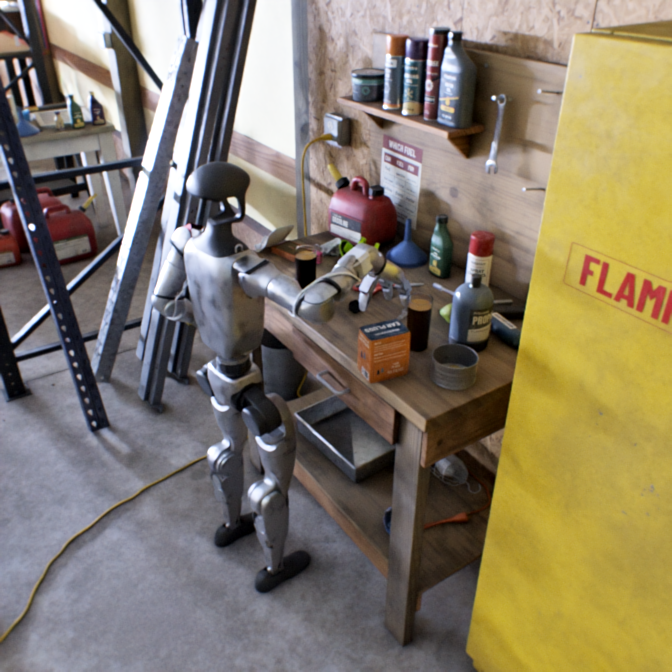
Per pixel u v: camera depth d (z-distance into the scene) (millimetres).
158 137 2670
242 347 1688
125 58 4426
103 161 3943
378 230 2135
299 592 2077
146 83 4437
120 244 2928
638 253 995
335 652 1904
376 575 2131
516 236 1835
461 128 1772
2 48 5289
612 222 1017
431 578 1861
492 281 1967
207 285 1591
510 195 1810
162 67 4119
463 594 2069
